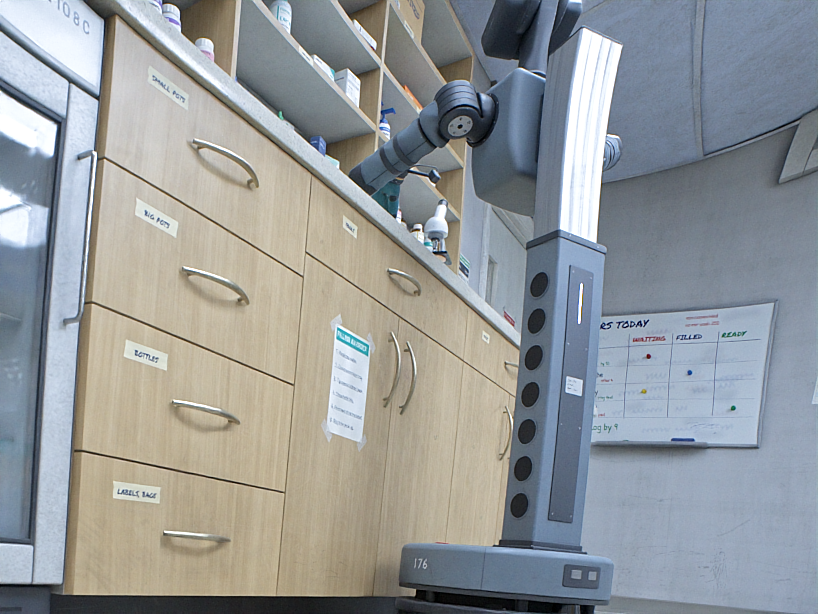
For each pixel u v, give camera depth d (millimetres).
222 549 1295
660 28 3258
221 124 1170
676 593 4183
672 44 3336
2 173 899
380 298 1635
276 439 1385
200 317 1185
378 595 1788
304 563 1510
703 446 4051
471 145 1634
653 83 3528
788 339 3828
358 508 1662
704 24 3260
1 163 896
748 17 3274
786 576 3852
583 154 1486
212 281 1198
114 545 1094
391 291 1671
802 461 3800
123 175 1026
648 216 4203
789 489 3836
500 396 2292
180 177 1114
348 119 2238
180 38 1059
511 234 4142
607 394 4364
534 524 1511
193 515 1225
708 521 4075
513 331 2290
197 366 1193
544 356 1497
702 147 3955
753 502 3938
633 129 3835
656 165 4131
